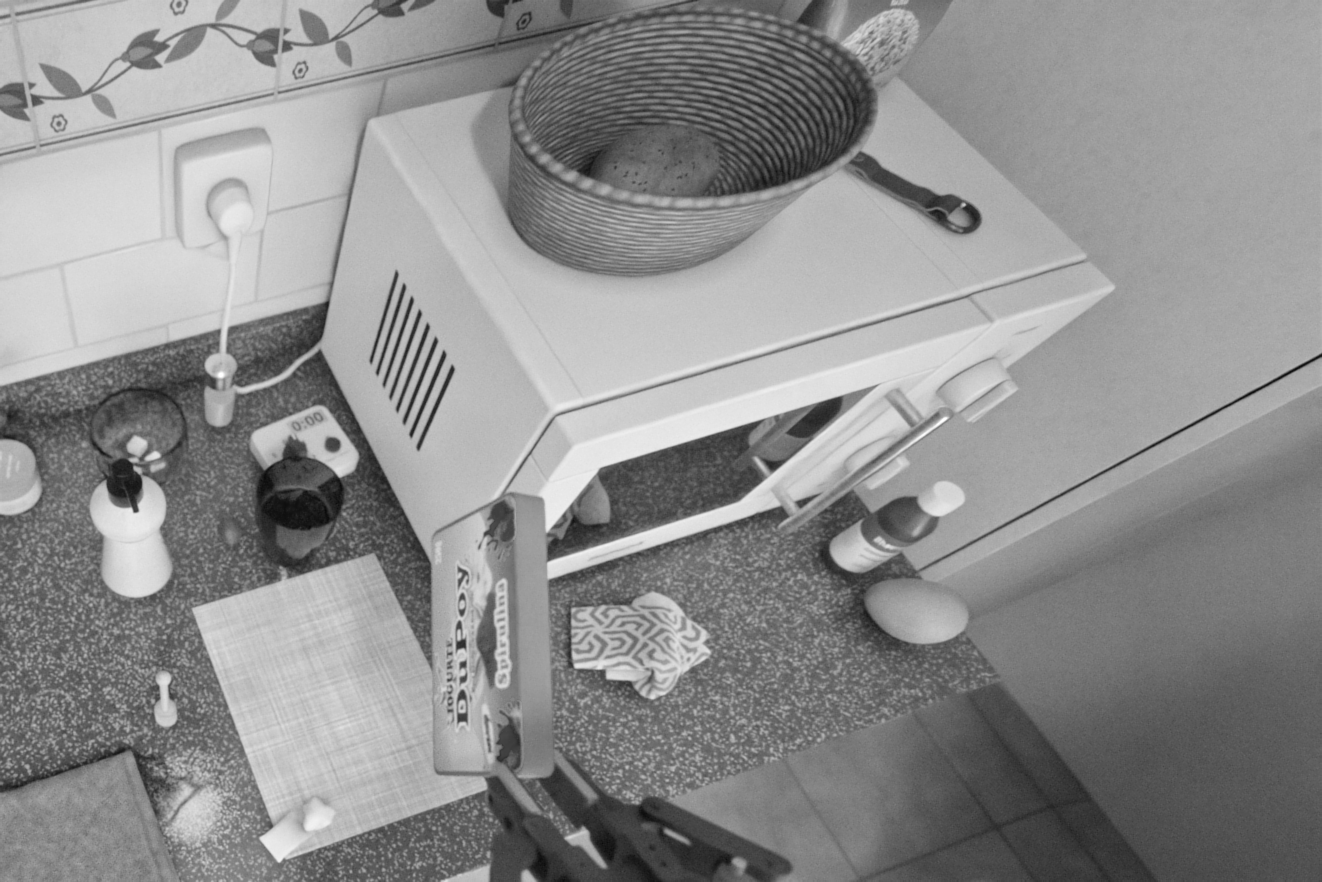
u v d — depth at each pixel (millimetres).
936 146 616
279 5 562
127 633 751
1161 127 591
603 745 707
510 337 542
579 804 361
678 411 519
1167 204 600
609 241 526
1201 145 575
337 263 805
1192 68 568
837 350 539
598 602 763
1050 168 657
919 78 725
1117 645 1406
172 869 654
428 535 749
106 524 652
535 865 352
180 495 811
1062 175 652
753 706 721
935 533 830
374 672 733
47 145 598
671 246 526
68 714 720
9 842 659
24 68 546
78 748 708
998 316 550
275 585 768
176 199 667
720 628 752
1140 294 629
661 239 518
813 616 756
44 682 732
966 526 799
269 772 696
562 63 554
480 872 1536
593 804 357
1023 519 752
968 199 593
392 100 658
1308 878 1261
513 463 580
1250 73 544
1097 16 606
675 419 520
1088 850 1542
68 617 758
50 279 709
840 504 805
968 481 786
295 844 663
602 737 710
